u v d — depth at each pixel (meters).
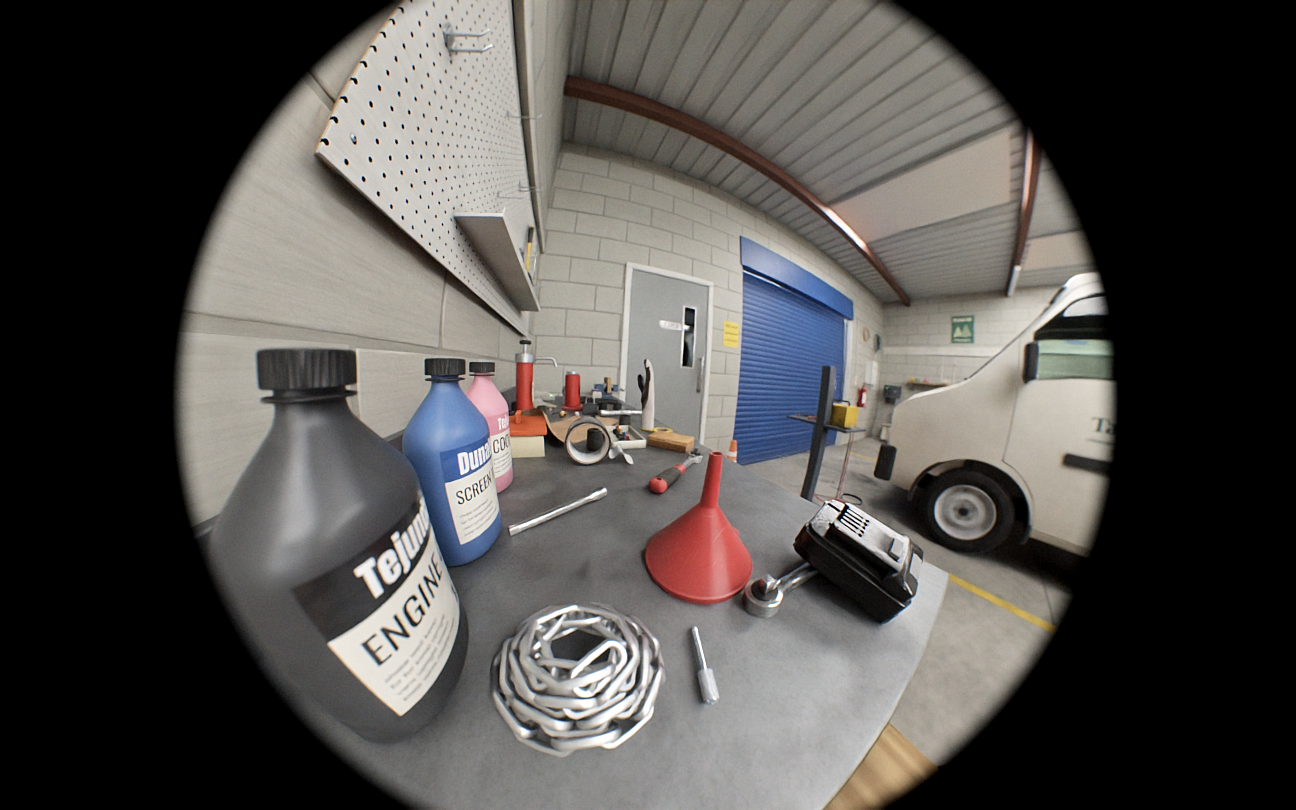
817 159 1.272
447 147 0.193
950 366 2.570
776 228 2.312
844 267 2.978
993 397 0.660
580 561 0.200
